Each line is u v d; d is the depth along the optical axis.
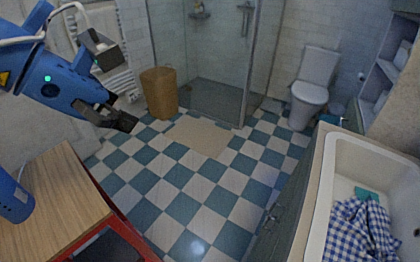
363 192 0.459
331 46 1.620
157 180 1.354
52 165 0.465
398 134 0.455
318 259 0.249
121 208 1.162
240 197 1.243
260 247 0.626
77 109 0.191
